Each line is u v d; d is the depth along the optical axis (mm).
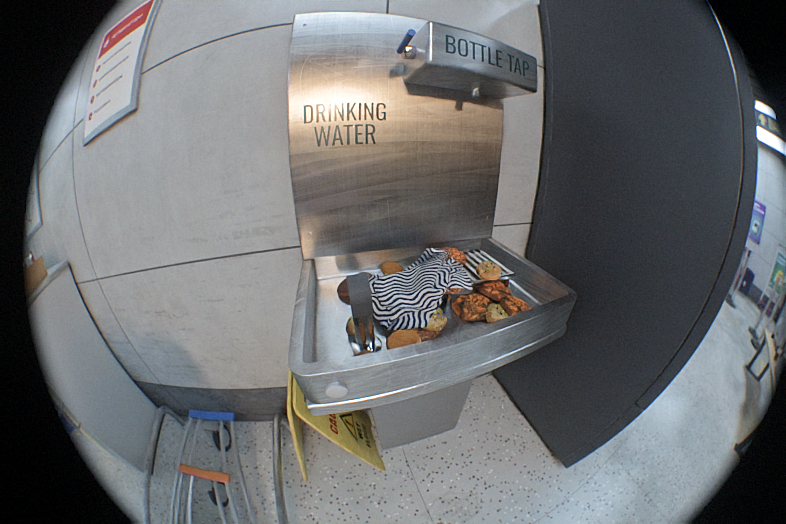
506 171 687
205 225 457
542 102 619
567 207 631
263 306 606
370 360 286
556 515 384
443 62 322
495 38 480
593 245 555
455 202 617
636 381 385
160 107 270
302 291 426
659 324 345
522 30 480
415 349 307
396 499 570
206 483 318
